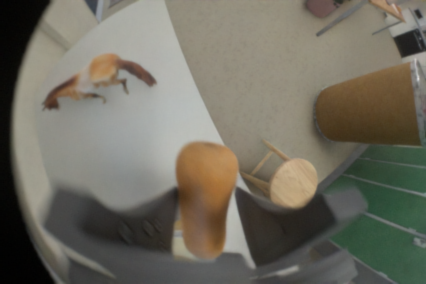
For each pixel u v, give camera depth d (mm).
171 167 273
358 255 520
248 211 100
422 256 253
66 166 157
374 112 741
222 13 981
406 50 2108
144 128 251
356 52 1568
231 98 1042
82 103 181
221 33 992
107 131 217
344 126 1017
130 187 238
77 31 246
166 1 793
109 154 219
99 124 207
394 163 963
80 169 181
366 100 782
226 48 1013
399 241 428
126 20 204
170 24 253
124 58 221
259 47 1103
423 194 535
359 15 1710
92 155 199
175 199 109
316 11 1259
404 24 1749
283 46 1179
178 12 851
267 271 55
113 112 221
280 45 1169
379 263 402
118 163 228
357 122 890
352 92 897
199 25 926
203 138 296
